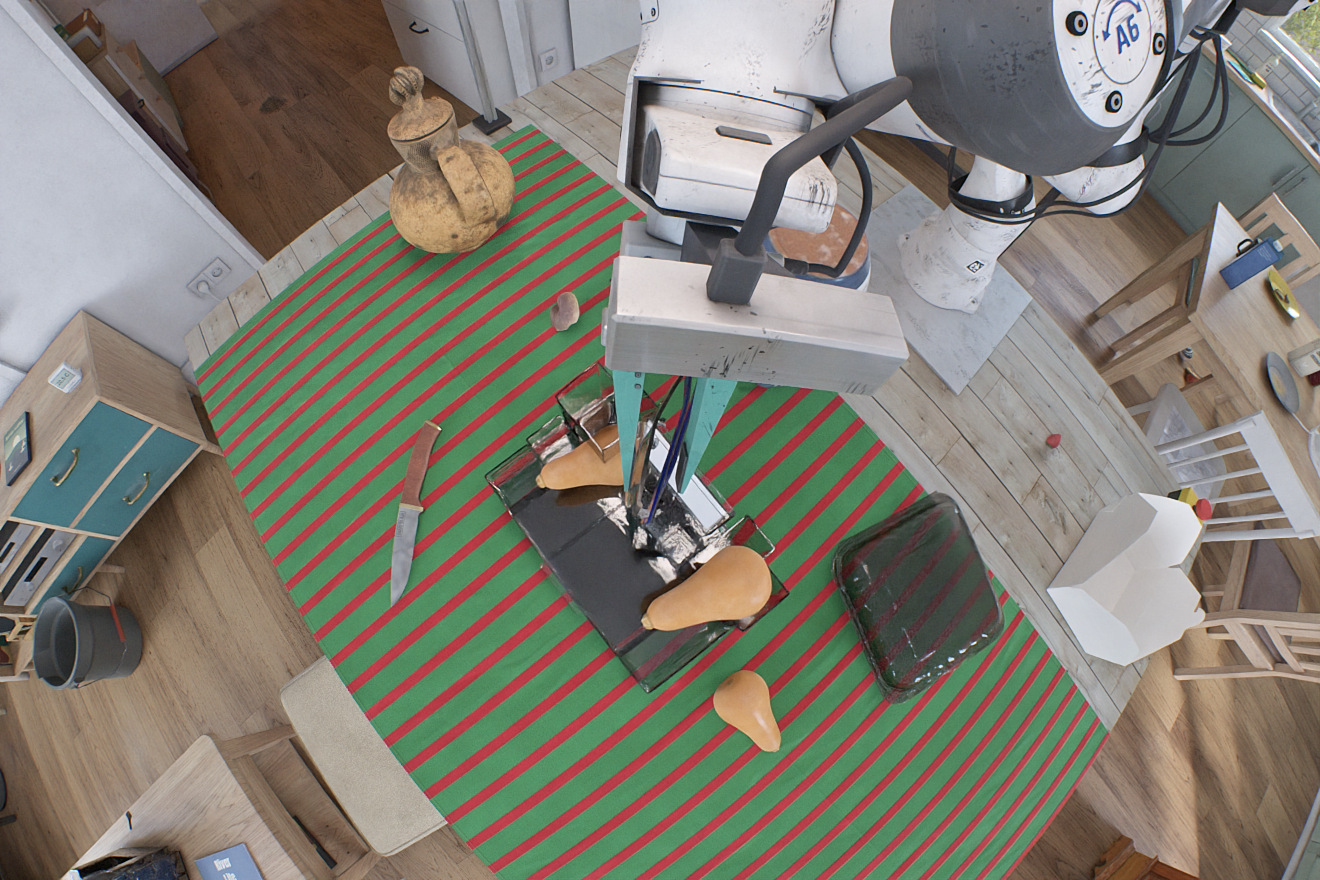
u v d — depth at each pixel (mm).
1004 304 737
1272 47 1079
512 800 536
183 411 1290
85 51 1057
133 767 1142
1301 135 1164
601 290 730
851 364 139
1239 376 815
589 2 1359
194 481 1453
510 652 590
